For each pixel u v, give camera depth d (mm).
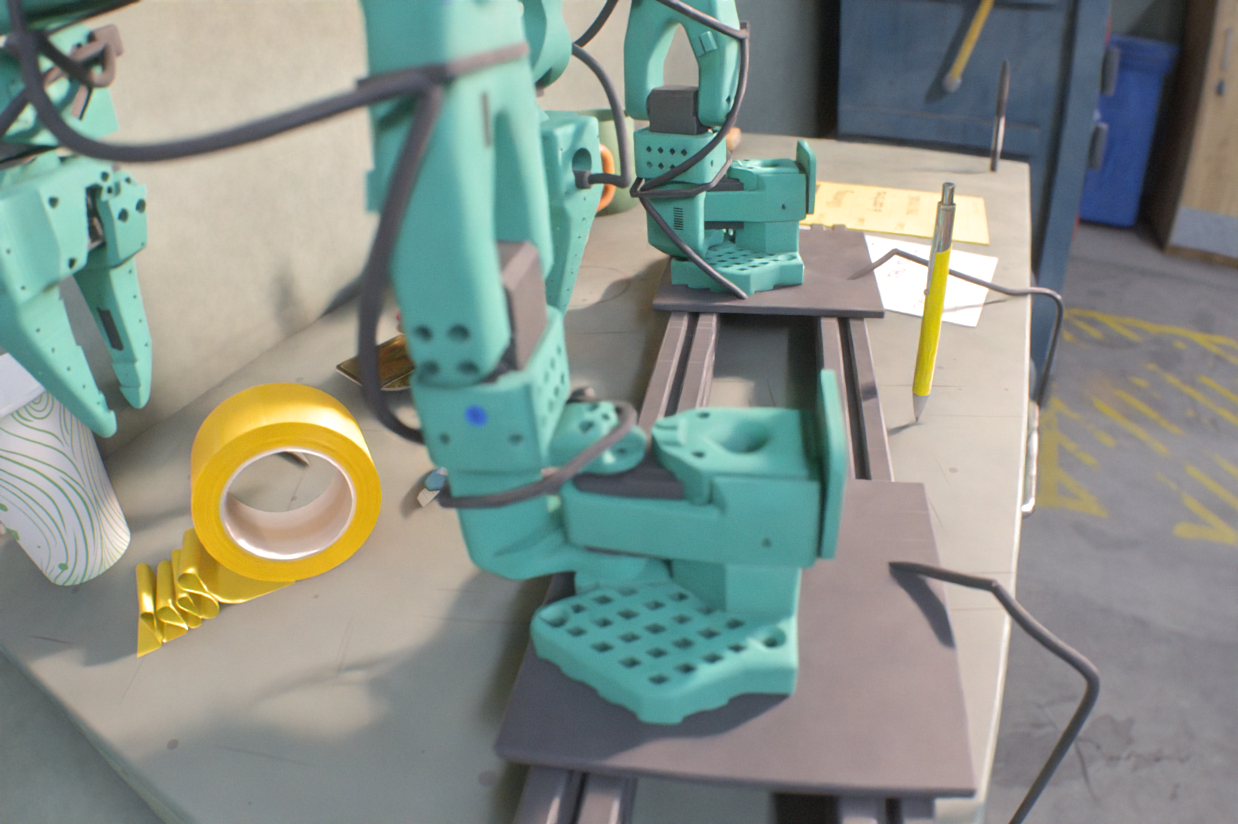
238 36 450
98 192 216
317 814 234
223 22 436
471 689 281
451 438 207
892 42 1586
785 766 209
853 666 238
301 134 525
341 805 238
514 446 207
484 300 175
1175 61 3105
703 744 217
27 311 195
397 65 149
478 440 207
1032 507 505
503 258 204
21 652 290
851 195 770
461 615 314
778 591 232
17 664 293
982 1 1375
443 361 183
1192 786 1086
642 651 229
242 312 514
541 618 244
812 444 222
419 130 145
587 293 586
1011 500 356
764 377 467
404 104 151
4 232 181
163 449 432
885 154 922
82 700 270
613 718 227
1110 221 3364
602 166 681
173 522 371
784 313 467
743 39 410
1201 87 2672
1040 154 1573
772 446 221
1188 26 2905
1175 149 3080
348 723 267
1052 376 1772
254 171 494
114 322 246
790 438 224
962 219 702
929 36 1543
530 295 209
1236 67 2535
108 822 451
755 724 222
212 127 453
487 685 283
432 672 288
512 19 181
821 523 216
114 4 177
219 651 297
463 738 262
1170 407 2074
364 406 462
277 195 519
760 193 476
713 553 226
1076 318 2589
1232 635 1346
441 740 262
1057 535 1659
